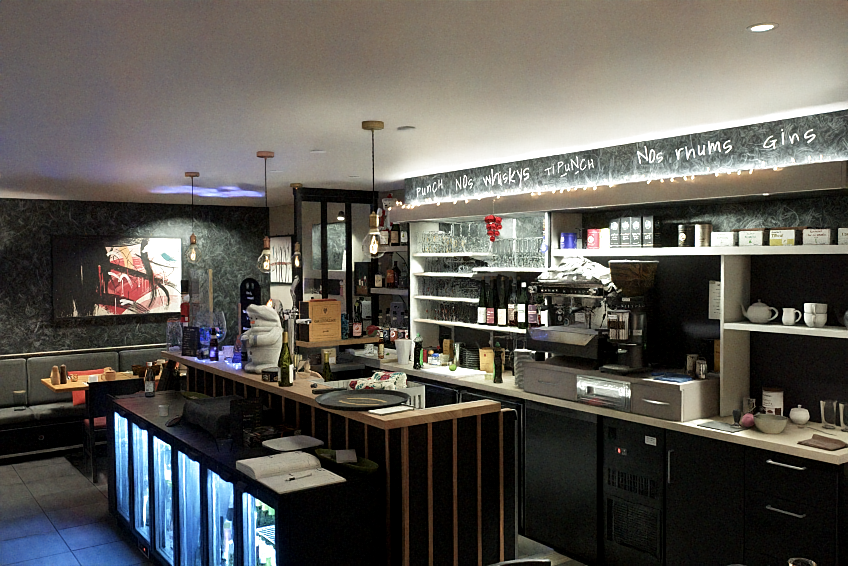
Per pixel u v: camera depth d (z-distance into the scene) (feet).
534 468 15.517
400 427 11.092
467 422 11.686
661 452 13.040
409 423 11.000
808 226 12.223
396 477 11.213
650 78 8.628
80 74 8.245
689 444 12.540
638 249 14.308
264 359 15.156
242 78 8.483
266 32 6.765
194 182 19.927
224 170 17.278
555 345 14.945
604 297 14.158
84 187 21.075
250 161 15.716
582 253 15.437
